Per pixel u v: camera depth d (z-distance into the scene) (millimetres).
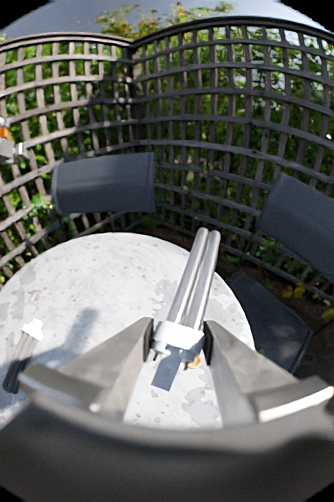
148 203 620
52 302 307
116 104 912
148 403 185
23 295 313
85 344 249
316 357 723
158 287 341
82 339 256
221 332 94
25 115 491
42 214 1061
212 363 82
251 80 504
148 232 1740
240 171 950
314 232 390
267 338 461
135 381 71
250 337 256
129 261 396
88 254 415
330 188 600
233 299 315
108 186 588
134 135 1272
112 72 697
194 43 441
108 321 285
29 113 503
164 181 1427
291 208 439
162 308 306
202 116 835
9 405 131
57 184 599
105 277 360
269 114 598
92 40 372
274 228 511
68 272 370
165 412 175
